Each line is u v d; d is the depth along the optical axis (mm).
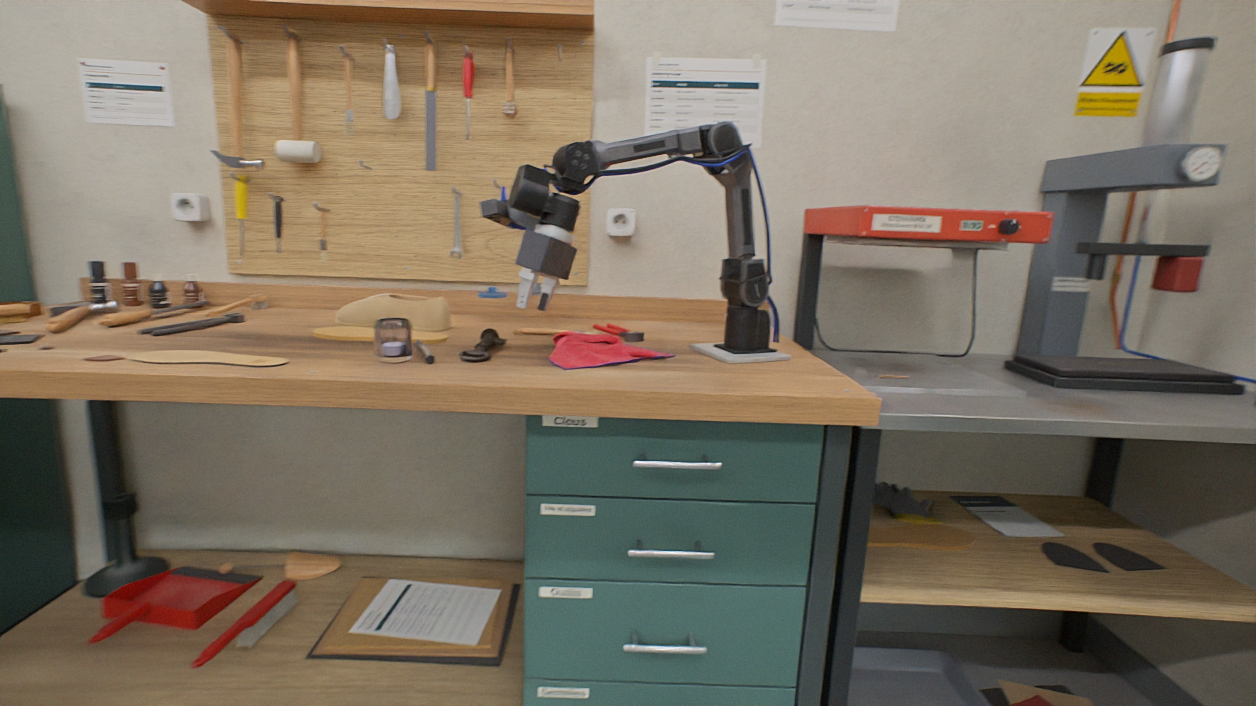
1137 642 1632
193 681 1250
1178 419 1109
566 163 997
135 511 1566
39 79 1522
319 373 974
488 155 1537
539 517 1039
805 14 1491
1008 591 1228
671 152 1079
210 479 1719
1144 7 1491
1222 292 1441
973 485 1722
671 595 1067
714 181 1566
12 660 1305
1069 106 1532
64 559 1704
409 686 1250
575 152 999
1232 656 1407
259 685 1242
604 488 1029
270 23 1479
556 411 950
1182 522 1517
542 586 1064
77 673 1269
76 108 1534
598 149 1022
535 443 1014
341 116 1519
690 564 1056
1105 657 1719
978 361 1541
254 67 1498
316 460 1709
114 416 1645
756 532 1044
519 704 1214
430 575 1637
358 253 1583
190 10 1491
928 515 1522
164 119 1537
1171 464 1546
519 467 1712
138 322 1338
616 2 1487
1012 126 1541
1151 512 1596
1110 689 1621
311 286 1593
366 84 1505
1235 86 1439
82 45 1507
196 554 1697
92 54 1511
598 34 1500
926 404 1141
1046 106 1532
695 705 1108
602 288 1618
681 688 1102
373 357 1094
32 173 1564
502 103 1514
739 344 1198
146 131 1544
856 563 1163
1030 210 1580
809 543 1048
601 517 1039
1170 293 1563
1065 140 1547
